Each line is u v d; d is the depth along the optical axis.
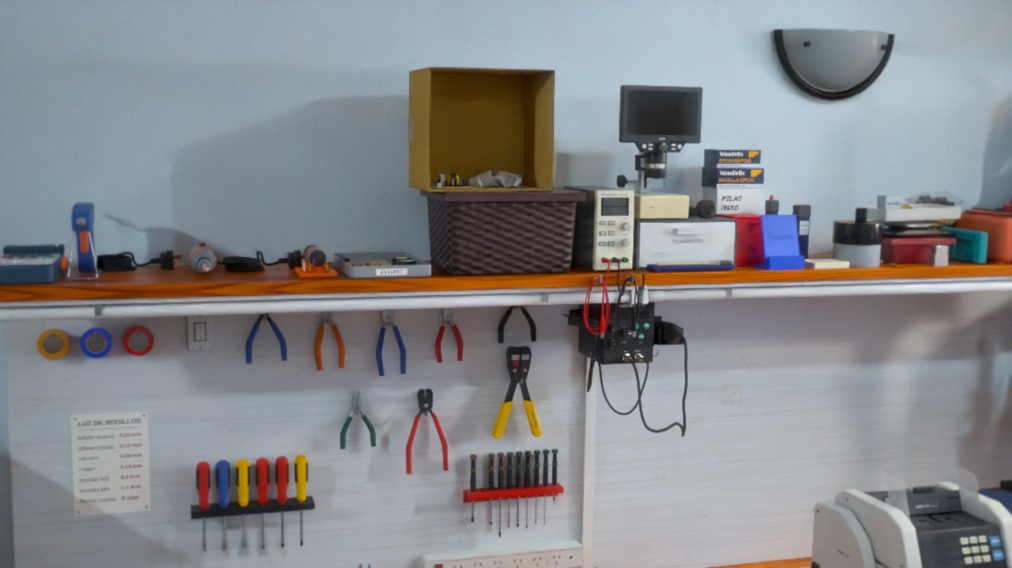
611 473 2.680
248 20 2.336
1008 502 2.447
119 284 2.056
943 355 2.900
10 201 2.253
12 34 2.215
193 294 2.084
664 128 2.399
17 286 2.012
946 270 2.537
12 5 2.209
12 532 2.336
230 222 2.378
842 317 2.802
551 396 2.611
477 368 2.552
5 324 2.262
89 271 2.213
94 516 2.359
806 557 2.866
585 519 2.663
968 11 2.812
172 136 2.323
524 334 2.573
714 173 2.543
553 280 2.277
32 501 2.320
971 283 2.584
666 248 2.398
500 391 2.575
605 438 2.664
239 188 2.374
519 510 2.626
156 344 2.349
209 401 2.394
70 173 2.278
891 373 2.863
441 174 2.333
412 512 2.553
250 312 2.138
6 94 2.226
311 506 2.435
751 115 2.683
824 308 2.784
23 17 2.217
